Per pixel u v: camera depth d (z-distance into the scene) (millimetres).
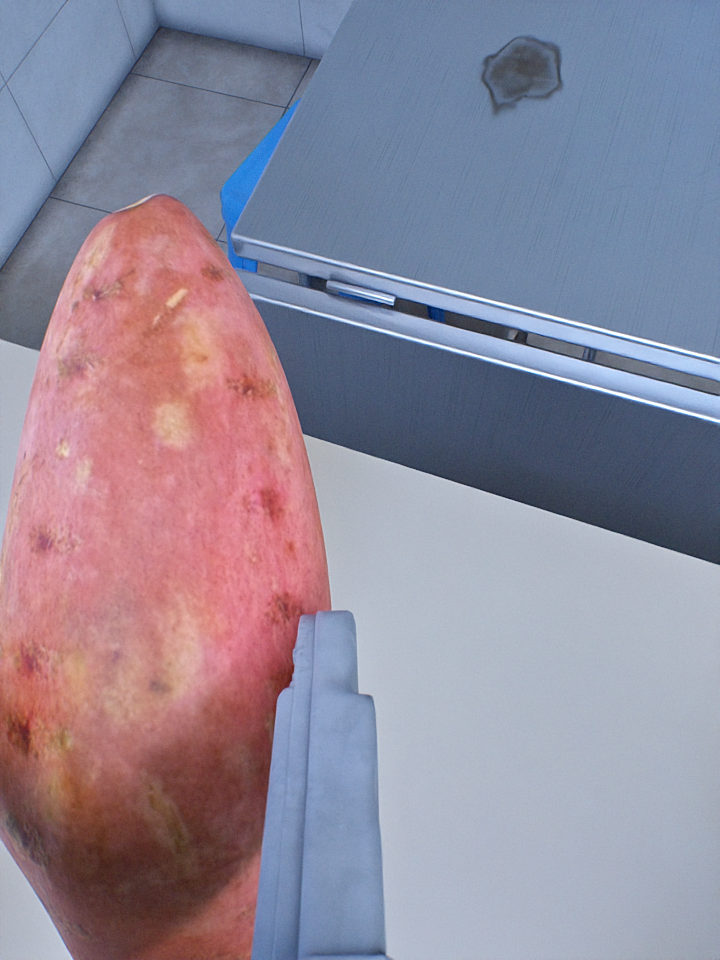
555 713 515
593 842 483
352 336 668
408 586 555
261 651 158
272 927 100
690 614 539
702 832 483
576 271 627
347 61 738
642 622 538
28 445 166
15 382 638
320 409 801
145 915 150
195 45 1865
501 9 759
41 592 155
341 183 675
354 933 98
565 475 750
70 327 164
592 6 756
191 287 165
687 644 530
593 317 609
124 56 1798
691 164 669
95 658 146
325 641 144
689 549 795
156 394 156
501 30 747
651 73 716
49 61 1567
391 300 648
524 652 532
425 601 550
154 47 1867
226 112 1769
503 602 547
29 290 1583
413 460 830
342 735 125
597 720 513
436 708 520
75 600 150
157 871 147
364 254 643
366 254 643
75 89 1668
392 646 538
